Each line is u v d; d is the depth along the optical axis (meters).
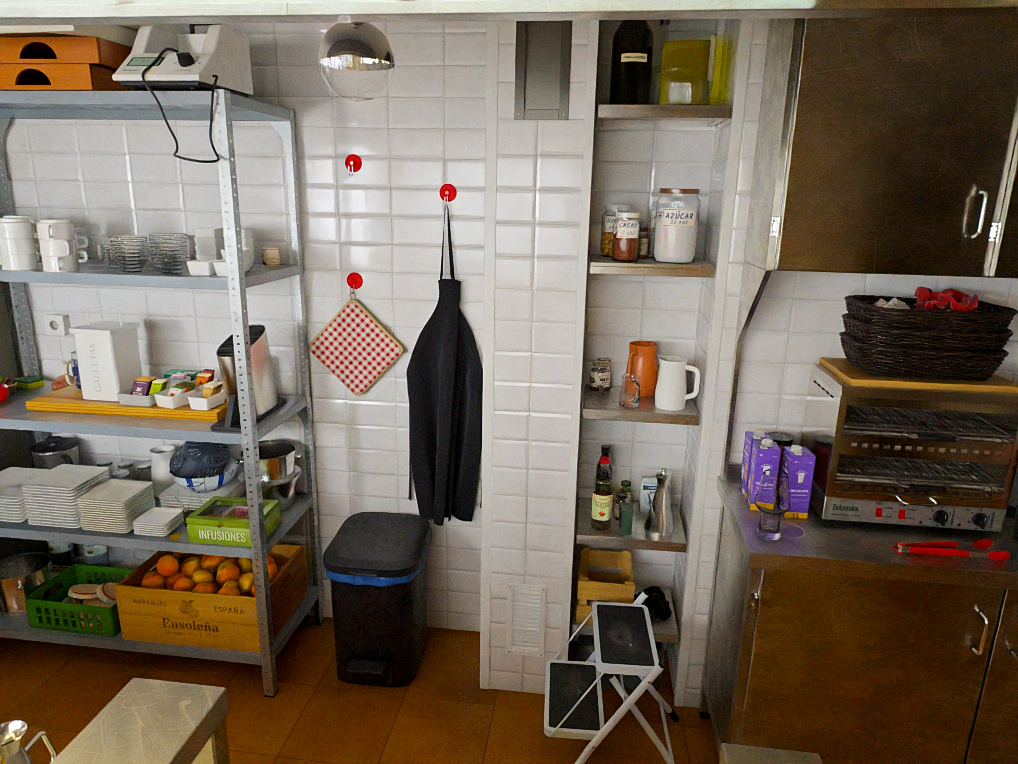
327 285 2.603
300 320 2.624
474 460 2.644
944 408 1.802
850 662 1.827
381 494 2.802
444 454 2.602
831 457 1.874
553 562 2.409
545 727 2.092
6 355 2.750
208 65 1.983
